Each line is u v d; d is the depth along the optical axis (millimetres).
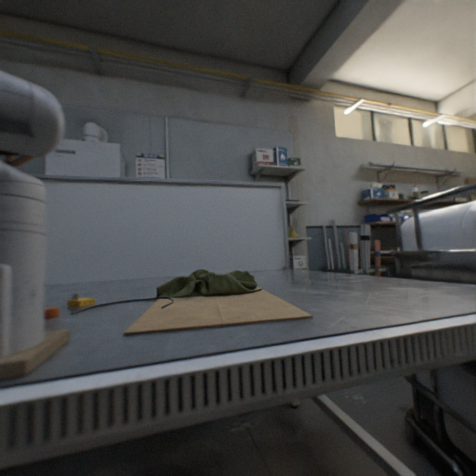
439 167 3065
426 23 2029
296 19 1940
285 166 2113
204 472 1163
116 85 1979
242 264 1656
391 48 2267
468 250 894
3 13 1786
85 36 1942
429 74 2635
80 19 1857
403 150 2900
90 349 324
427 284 732
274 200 1764
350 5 1699
